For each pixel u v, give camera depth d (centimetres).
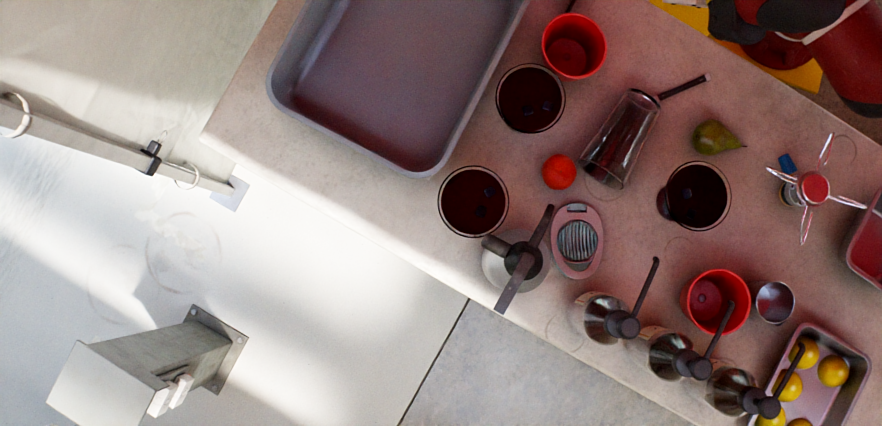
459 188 124.2
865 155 137.9
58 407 140.0
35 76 107.3
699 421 135.6
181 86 157.5
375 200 137.2
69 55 112.9
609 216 137.2
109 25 120.0
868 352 136.2
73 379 140.2
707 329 127.9
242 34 177.3
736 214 137.3
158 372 155.8
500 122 137.9
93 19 114.9
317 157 137.5
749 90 138.4
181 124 167.1
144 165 149.4
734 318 129.5
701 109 138.2
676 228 137.2
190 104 166.6
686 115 138.1
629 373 135.9
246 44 182.7
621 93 138.3
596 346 136.1
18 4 95.2
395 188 137.3
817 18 87.4
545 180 133.9
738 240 137.1
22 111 100.6
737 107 138.2
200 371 192.8
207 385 213.8
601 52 130.3
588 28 131.5
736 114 138.2
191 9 146.9
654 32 138.8
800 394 135.4
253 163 137.4
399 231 137.0
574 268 136.4
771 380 131.0
